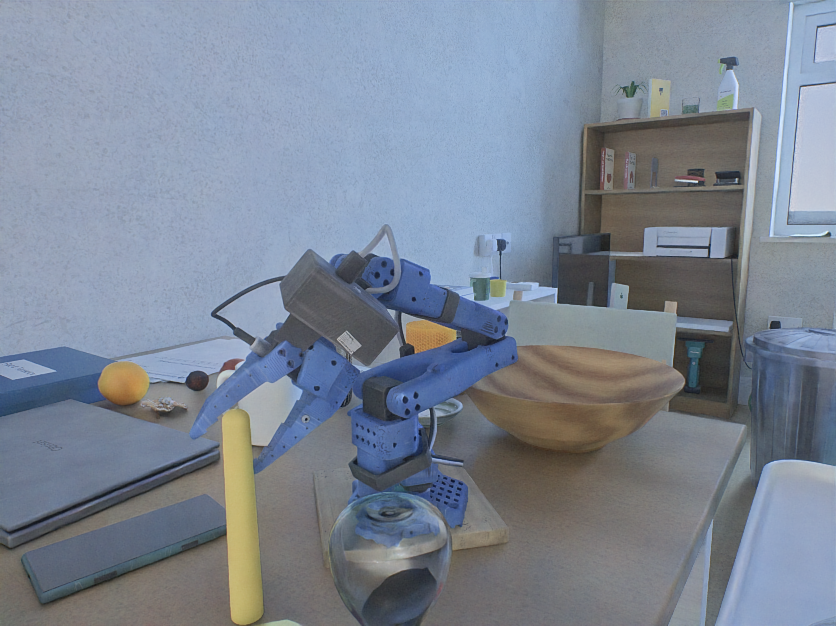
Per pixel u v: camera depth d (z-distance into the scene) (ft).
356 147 5.742
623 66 10.886
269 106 4.843
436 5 6.615
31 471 1.964
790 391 6.565
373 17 5.780
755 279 10.116
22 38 3.373
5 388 2.679
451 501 1.676
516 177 8.592
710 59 10.060
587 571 1.513
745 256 9.550
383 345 1.189
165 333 4.260
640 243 11.037
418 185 6.633
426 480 1.625
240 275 4.753
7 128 3.351
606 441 2.173
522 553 1.596
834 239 9.309
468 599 1.407
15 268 3.445
